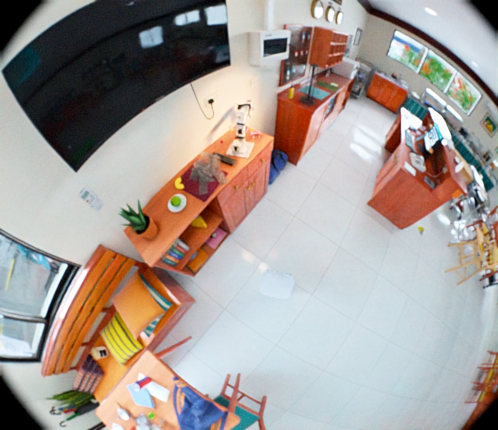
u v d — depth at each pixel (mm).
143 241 868
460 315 1094
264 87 1248
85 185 540
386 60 2428
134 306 874
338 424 770
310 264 1648
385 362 1095
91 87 297
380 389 926
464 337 868
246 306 1478
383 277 1548
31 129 181
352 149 2378
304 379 1129
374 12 1433
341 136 2507
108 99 388
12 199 181
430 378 763
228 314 1441
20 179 204
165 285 1176
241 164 1096
